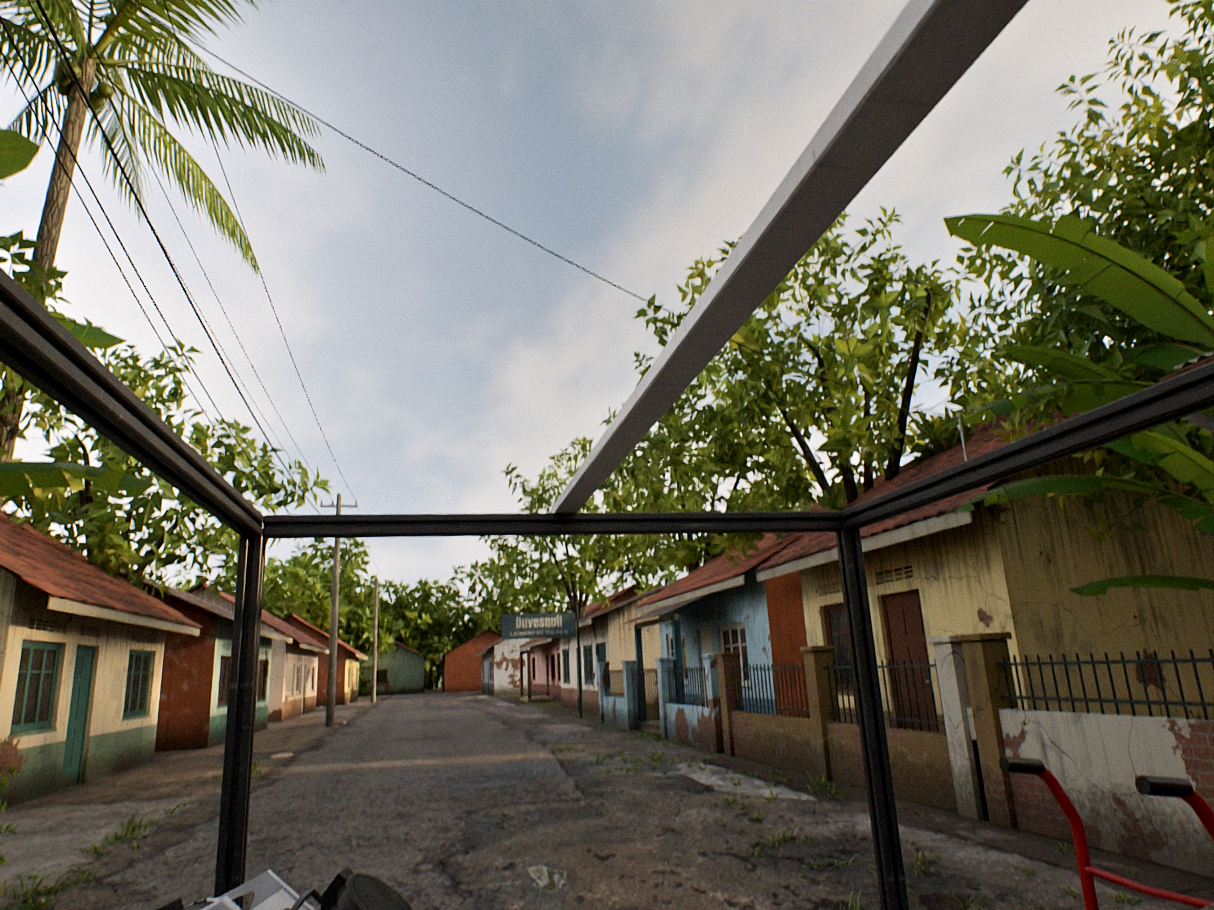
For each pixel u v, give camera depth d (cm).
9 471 511.6
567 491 109.3
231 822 102.2
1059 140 817.4
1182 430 629.1
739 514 127.1
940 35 30.8
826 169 38.9
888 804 119.9
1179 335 587.8
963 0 29.2
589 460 93.9
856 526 129.6
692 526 124.9
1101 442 82.3
